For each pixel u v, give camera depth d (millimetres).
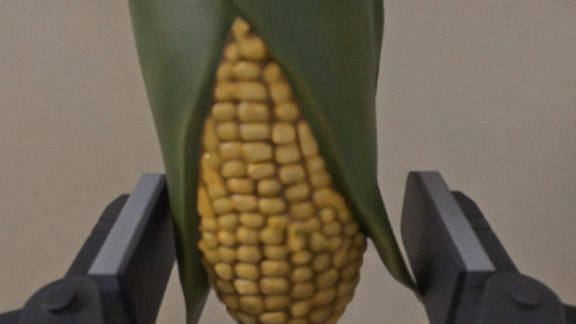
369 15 95
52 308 67
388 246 88
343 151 83
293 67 78
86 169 203
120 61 199
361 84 87
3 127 203
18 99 202
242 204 83
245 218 84
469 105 194
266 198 83
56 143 202
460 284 78
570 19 190
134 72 199
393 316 200
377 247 91
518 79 193
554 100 192
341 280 93
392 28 194
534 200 195
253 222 84
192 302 98
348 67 84
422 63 194
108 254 81
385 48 194
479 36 192
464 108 194
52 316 67
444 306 84
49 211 204
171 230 107
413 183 105
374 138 91
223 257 88
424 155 196
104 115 201
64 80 201
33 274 206
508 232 196
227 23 77
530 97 193
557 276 196
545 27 191
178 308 204
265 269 86
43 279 206
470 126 195
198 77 80
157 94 88
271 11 76
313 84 80
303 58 79
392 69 195
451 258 80
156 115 91
